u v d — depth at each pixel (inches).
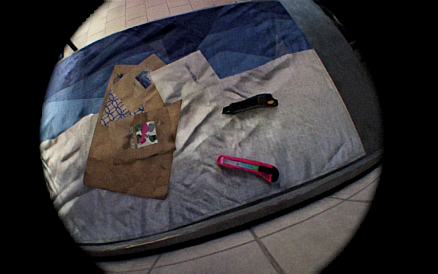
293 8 20.64
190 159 15.21
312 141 15.57
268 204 12.81
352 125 15.98
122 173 14.85
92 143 15.56
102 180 14.66
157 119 16.13
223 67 17.73
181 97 16.72
